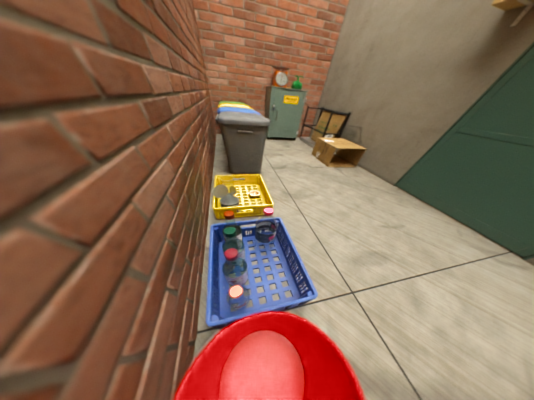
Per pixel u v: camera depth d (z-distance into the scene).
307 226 0.891
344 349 0.464
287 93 2.001
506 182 0.857
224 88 2.040
